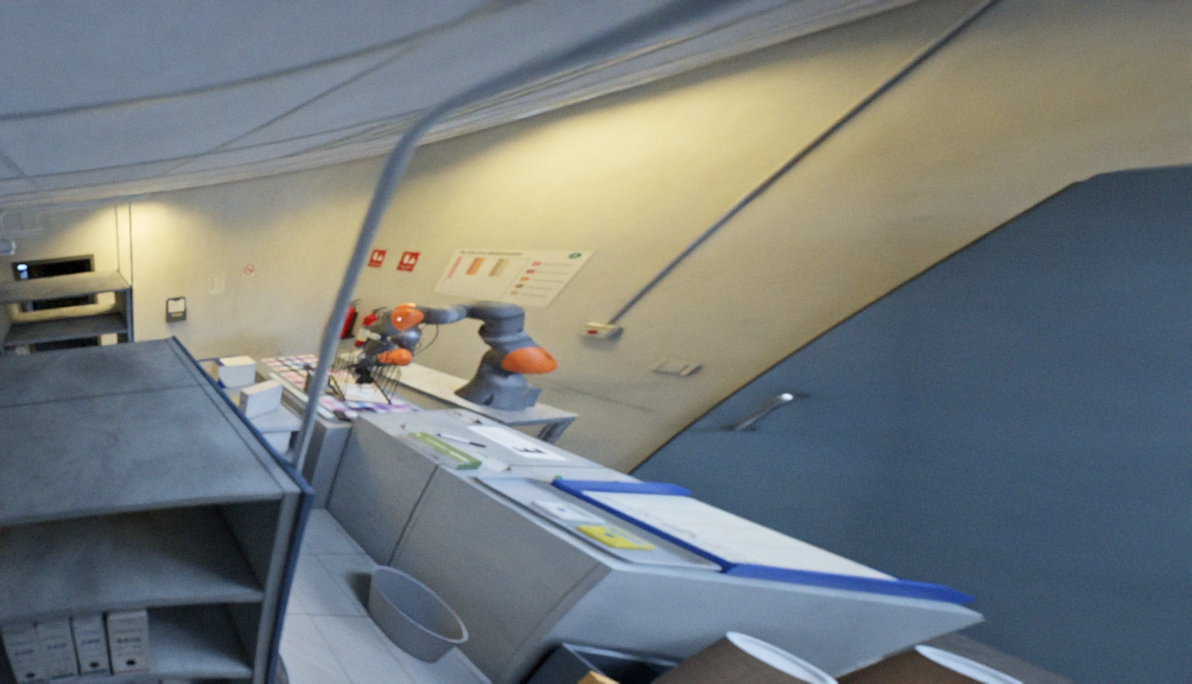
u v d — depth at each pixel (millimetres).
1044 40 1802
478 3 356
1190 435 1671
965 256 1760
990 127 1836
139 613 717
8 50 247
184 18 241
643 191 2292
